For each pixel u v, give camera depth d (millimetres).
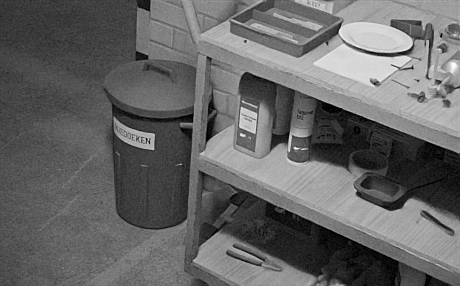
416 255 2117
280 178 2314
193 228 2497
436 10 2458
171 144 2817
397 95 2049
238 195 2819
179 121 2783
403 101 2028
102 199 3105
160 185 2890
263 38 2196
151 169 2856
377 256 2624
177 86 2806
